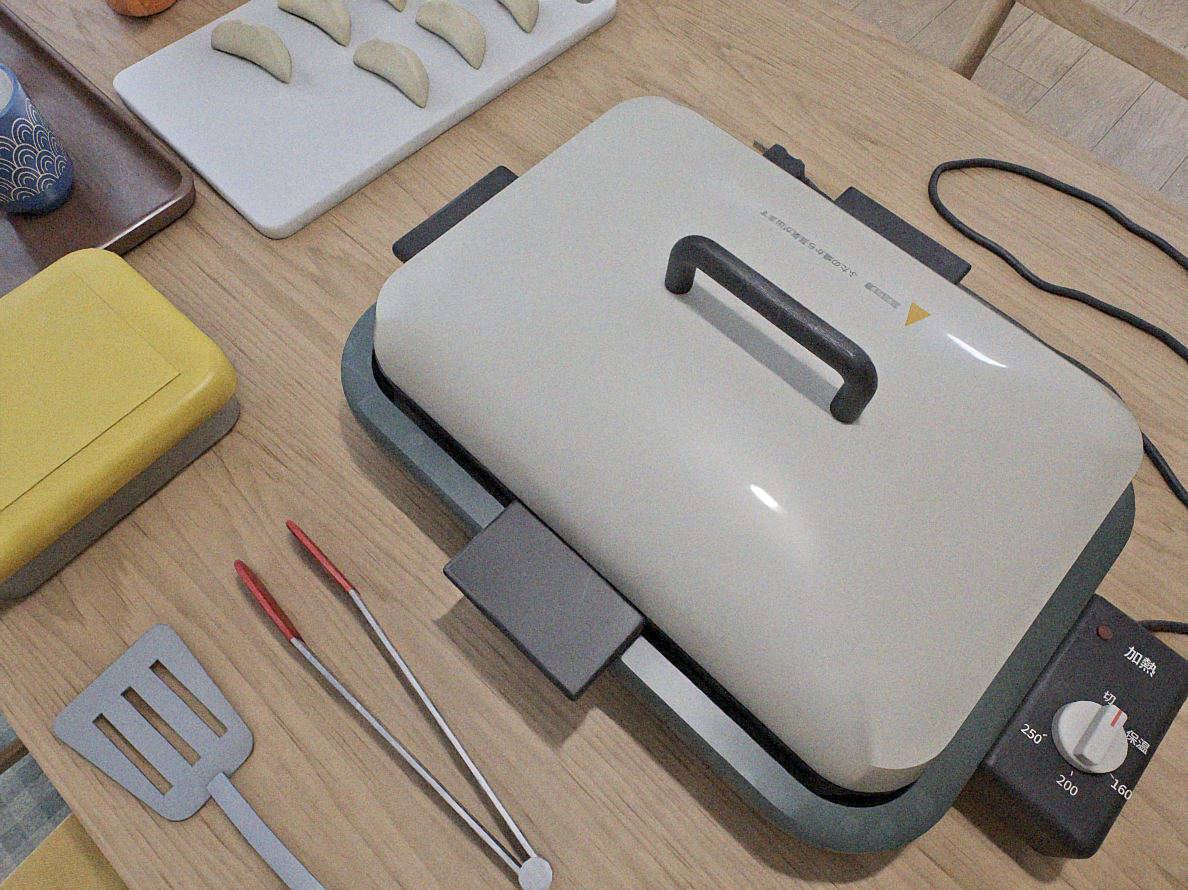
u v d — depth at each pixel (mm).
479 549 382
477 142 604
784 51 658
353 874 393
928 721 313
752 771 357
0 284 528
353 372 439
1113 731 361
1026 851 406
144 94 596
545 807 408
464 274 387
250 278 544
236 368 514
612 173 418
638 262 391
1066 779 367
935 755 314
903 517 338
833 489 341
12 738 1071
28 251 540
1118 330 548
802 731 327
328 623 445
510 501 446
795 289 385
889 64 655
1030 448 355
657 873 397
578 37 649
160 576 454
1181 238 585
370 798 408
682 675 375
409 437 423
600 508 348
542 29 640
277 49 596
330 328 529
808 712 318
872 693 309
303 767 413
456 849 399
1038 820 363
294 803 406
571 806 409
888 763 312
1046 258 573
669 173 418
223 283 542
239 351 519
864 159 609
